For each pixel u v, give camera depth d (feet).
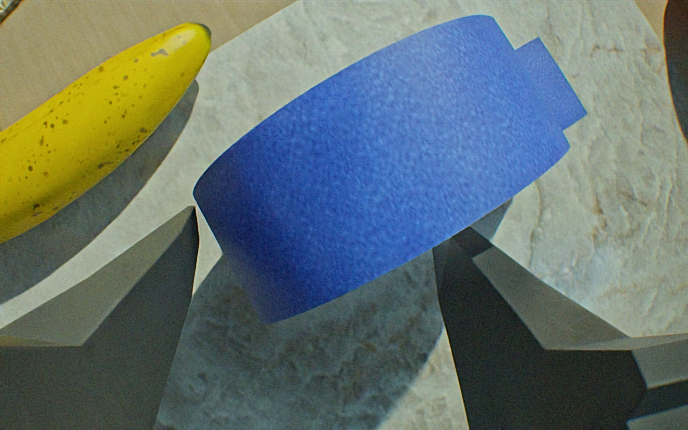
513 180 0.300
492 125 0.307
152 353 0.329
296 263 0.332
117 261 0.327
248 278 0.378
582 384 0.189
